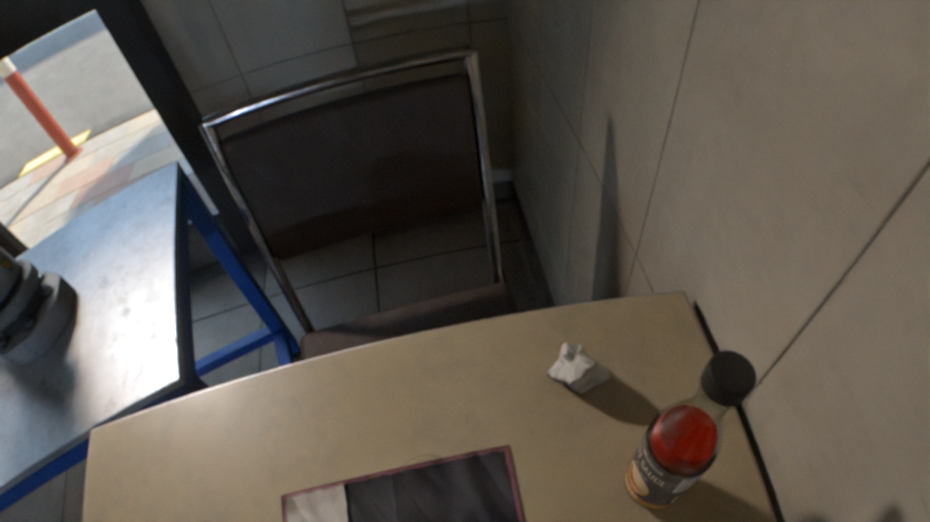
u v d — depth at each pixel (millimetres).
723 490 427
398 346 472
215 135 467
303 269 1442
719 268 434
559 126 789
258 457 438
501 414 449
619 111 529
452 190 649
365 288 1409
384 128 533
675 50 360
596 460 435
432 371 462
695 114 376
